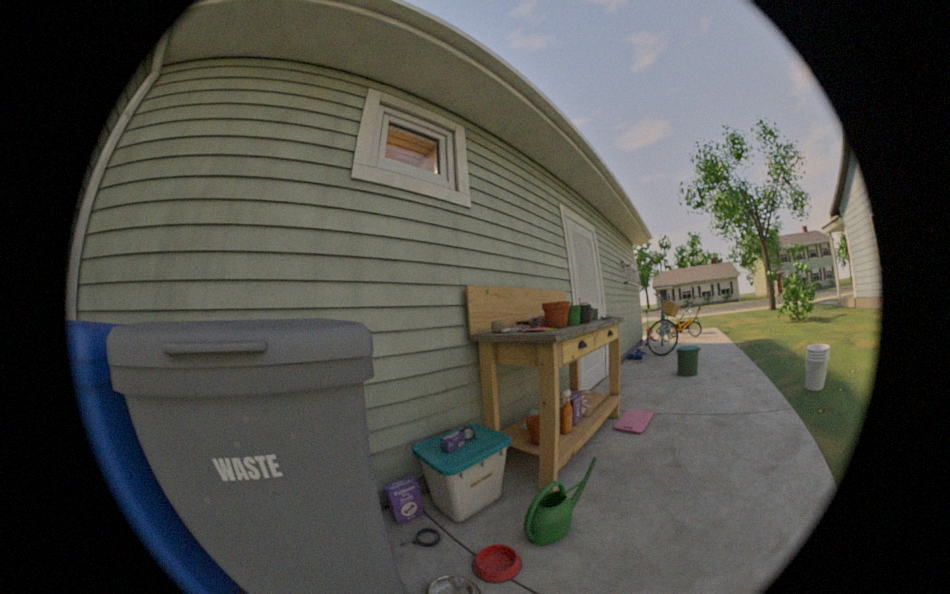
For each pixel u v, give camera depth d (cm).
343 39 68.7
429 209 131.6
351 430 36.7
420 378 117.9
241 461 22.1
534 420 128.5
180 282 46.9
